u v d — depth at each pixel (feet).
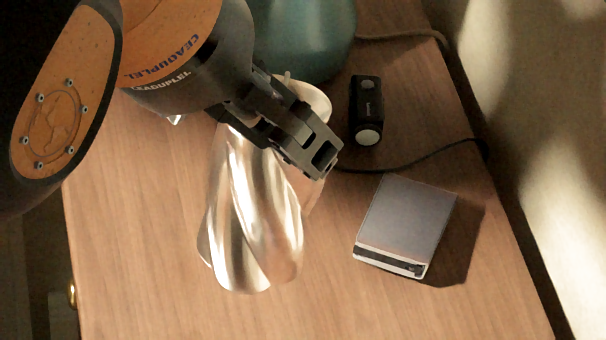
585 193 4.033
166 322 4.022
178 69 2.193
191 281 4.128
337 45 4.606
